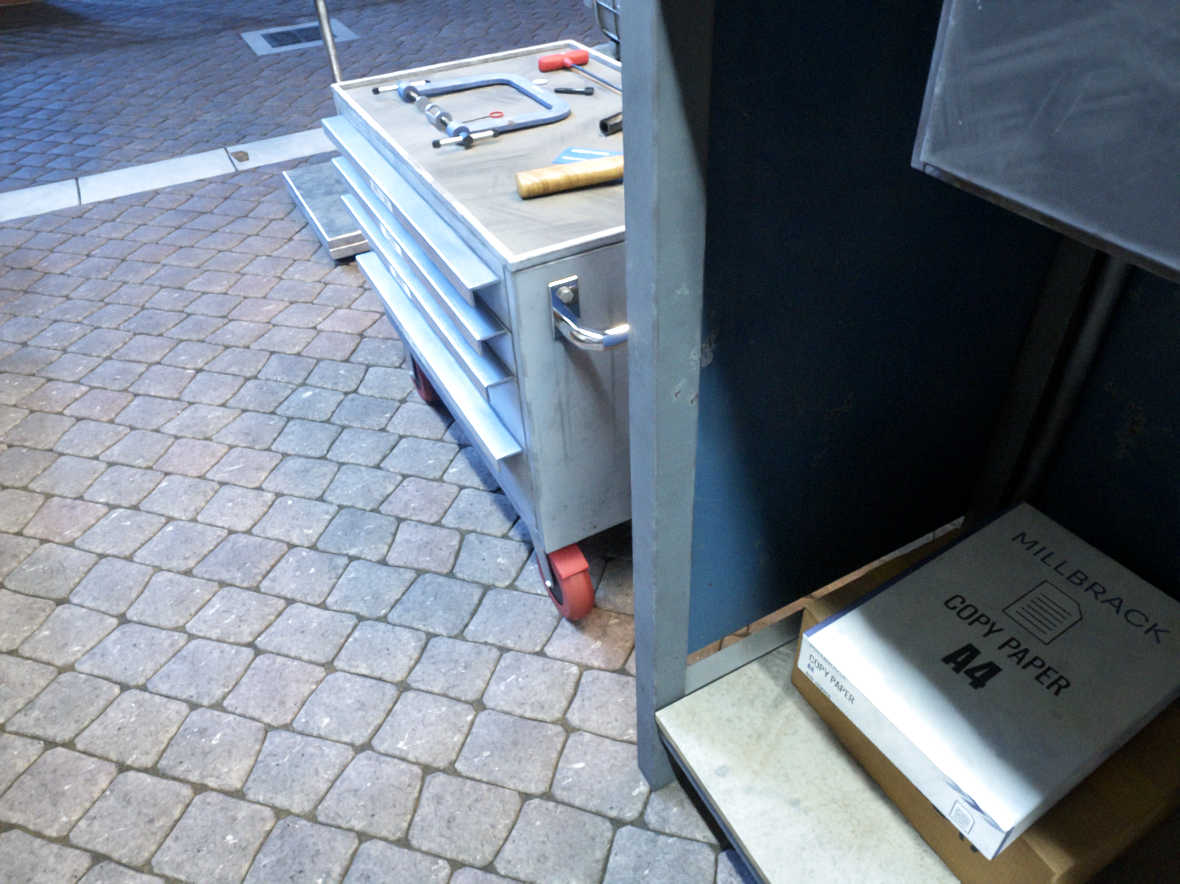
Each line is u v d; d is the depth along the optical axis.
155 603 1.248
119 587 1.275
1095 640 0.706
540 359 0.895
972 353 0.860
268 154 2.684
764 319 0.675
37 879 0.944
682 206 0.520
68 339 1.844
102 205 2.413
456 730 1.066
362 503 1.398
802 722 0.858
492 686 1.115
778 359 0.712
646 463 0.662
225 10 4.312
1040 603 0.738
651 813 0.973
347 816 0.985
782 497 0.837
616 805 0.982
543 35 3.669
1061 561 0.774
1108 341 0.849
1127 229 0.238
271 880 0.931
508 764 1.027
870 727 0.687
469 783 1.010
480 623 1.196
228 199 2.418
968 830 0.626
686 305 0.569
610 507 1.092
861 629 0.724
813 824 0.776
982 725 0.650
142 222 2.310
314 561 1.301
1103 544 0.940
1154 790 0.657
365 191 1.205
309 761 1.041
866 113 0.604
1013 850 0.650
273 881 0.930
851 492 0.898
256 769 1.035
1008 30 0.249
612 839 0.956
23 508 1.422
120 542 1.350
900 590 0.755
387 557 1.303
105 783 1.030
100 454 1.533
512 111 1.178
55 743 1.079
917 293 0.756
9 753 1.066
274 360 1.744
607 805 0.982
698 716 0.868
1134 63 0.221
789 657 0.919
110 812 1.000
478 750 1.044
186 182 2.522
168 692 1.127
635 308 0.583
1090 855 0.634
